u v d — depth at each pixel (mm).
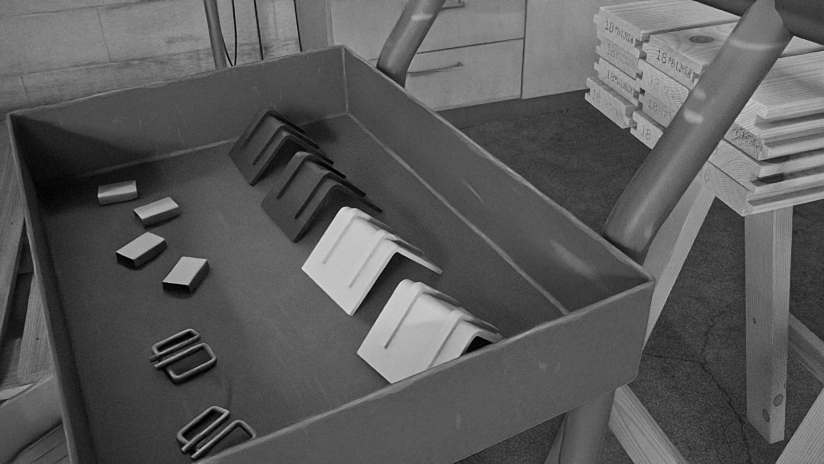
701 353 1679
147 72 2759
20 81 2641
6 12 2514
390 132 635
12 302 1738
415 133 591
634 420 1124
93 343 453
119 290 495
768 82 649
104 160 625
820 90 633
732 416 1526
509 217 496
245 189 599
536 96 2589
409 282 435
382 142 656
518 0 2383
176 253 528
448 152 549
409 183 600
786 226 1139
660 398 1572
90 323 468
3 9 2507
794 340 1280
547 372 375
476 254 518
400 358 418
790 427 1499
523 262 497
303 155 559
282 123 604
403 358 417
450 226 547
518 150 2490
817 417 861
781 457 905
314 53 667
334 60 679
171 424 398
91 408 409
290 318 467
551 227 454
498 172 492
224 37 2778
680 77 720
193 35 2740
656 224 419
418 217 559
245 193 594
